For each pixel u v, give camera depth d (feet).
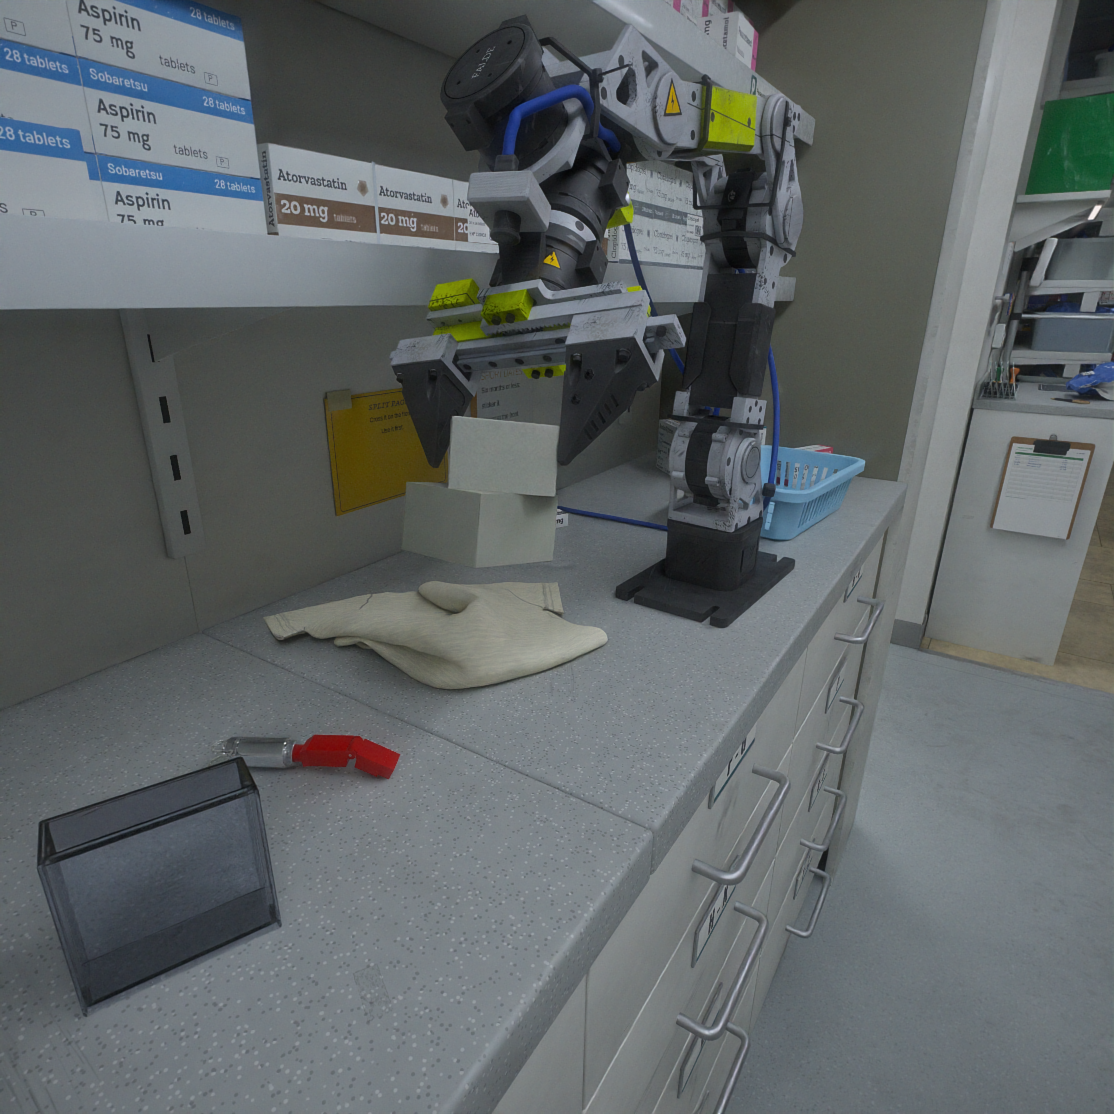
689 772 1.571
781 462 3.729
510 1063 1.046
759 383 2.272
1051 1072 3.892
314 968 1.109
